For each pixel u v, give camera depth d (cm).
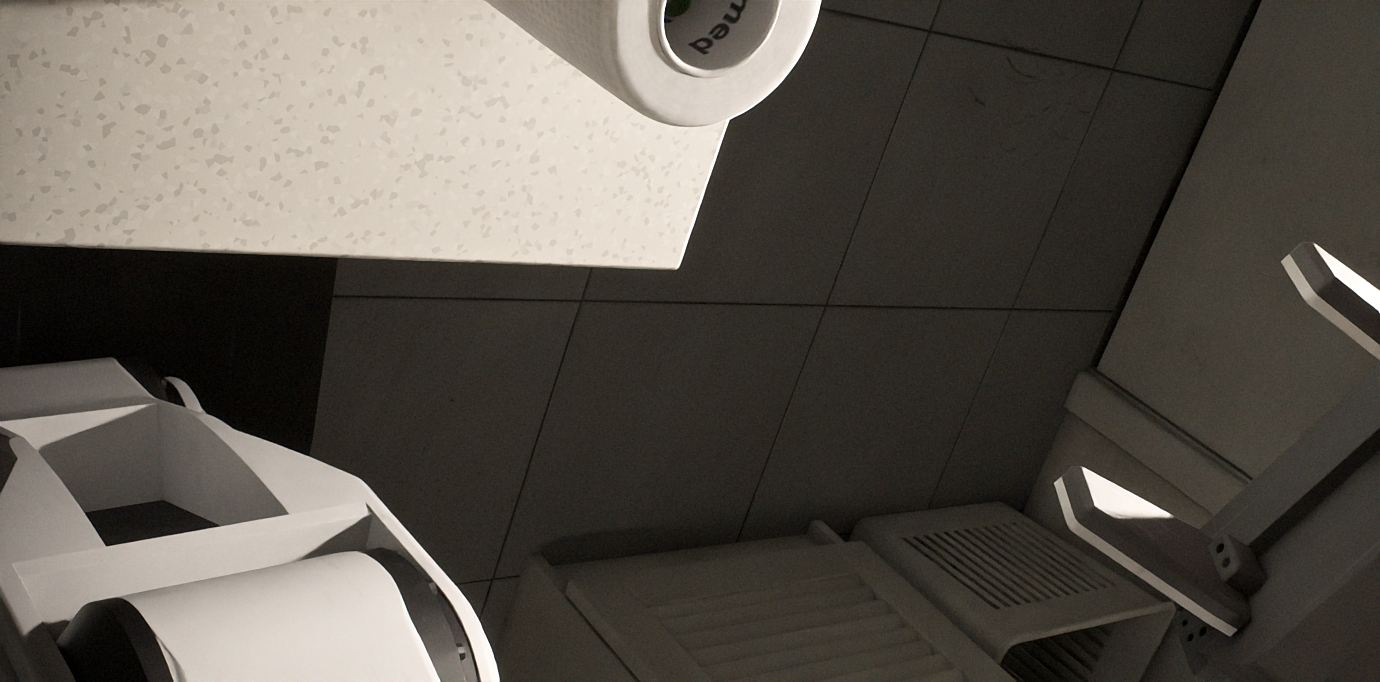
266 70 28.9
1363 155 189.9
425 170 32.2
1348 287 37.5
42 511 70.8
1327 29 193.4
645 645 153.4
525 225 34.6
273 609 65.5
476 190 33.3
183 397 95.8
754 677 155.7
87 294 101.3
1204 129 205.7
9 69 26.0
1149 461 209.0
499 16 31.6
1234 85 202.5
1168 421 209.8
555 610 160.6
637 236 36.9
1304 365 195.2
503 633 167.4
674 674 150.8
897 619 176.5
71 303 100.9
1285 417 197.1
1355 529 41.0
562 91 33.5
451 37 31.1
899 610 177.6
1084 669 213.7
